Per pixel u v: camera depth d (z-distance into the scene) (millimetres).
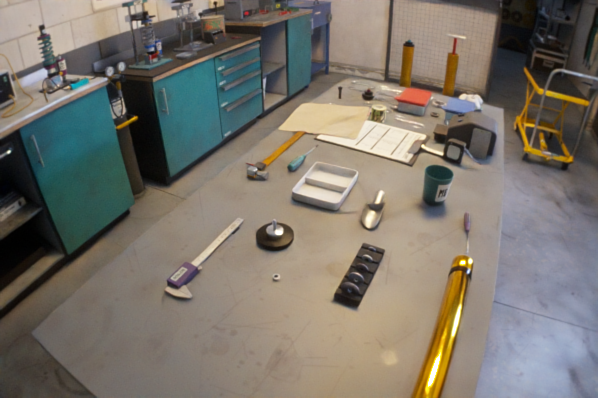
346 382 526
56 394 1271
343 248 774
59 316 620
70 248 1866
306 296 672
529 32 6386
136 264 743
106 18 2275
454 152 1036
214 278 712
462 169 1022
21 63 1825
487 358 1396
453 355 497
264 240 782
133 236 2133
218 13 3268
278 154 1096
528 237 2013
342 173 999
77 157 1780
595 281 1666
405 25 3939
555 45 4396
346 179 983
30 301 1684
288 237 788
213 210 891
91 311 636
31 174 1569
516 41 6474
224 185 979
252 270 729
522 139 3108
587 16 3887
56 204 1725
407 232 807
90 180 1896
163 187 2559
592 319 1469
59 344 568
